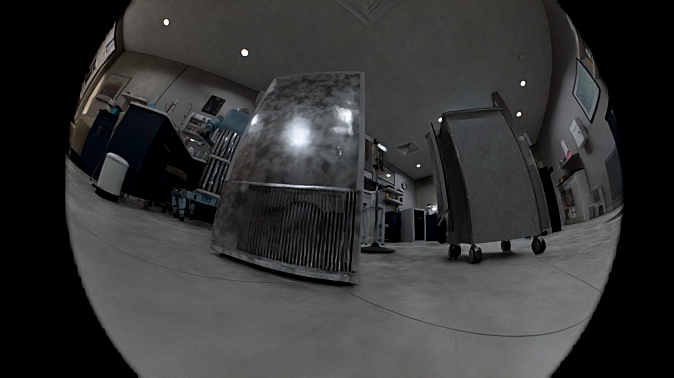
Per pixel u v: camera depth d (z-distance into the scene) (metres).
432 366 0.063
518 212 0.409
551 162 1.557
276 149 0.441
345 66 1.913
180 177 0.982
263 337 0.099
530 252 0.354
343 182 0.391
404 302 0.221
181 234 0.402
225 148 1.103
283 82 0.586
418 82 1.987
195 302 0.104
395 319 0.164
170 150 0.800
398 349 0.098
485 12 0.591
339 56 1.752
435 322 0.138
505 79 1.297
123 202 0.324
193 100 1.511
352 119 0.468
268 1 0.884
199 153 1.365
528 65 0.825
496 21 0.608
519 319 0.066
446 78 1.764
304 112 0.493
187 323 0.064
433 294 0.240
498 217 0.461
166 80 1.113
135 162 0.414
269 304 0.175
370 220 3.561
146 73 0.766
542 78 0.800
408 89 2.166
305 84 0.563
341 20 1.229
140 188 0.479
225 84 1.911
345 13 1.136
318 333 0.128
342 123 0.463
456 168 0.703
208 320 0.087
